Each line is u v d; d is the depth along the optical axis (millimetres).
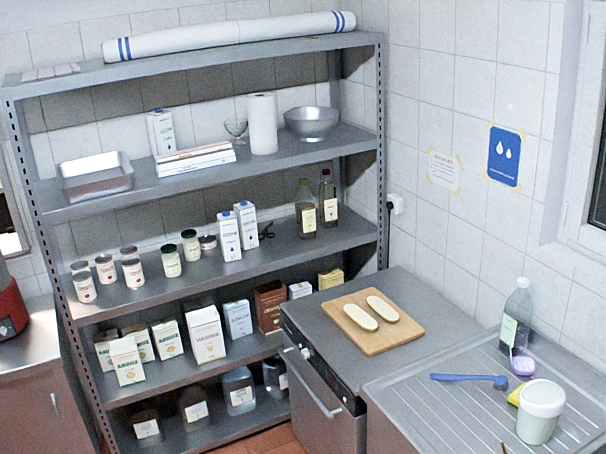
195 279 2145
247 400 2602
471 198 1898
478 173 1831
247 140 2335
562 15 1343
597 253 1535
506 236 1779
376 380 1661
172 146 2140
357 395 1702
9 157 1975
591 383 1538
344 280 2900
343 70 2481
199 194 2407
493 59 1624
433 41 1859
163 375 2271
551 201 1600
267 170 2067
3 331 1860
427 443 1414
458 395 1581
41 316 2077
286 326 2151
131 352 2157
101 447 2565
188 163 1994
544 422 1321
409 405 1558
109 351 2117
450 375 1632
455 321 1990
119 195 1839
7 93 1541
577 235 1567
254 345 2436
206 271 2198
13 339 1937
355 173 2629
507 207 1741
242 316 2455
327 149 2156
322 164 2644
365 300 2121
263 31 1987
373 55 2226
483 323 2002
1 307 1873
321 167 2648
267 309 2445
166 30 1851
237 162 2071
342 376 1763
